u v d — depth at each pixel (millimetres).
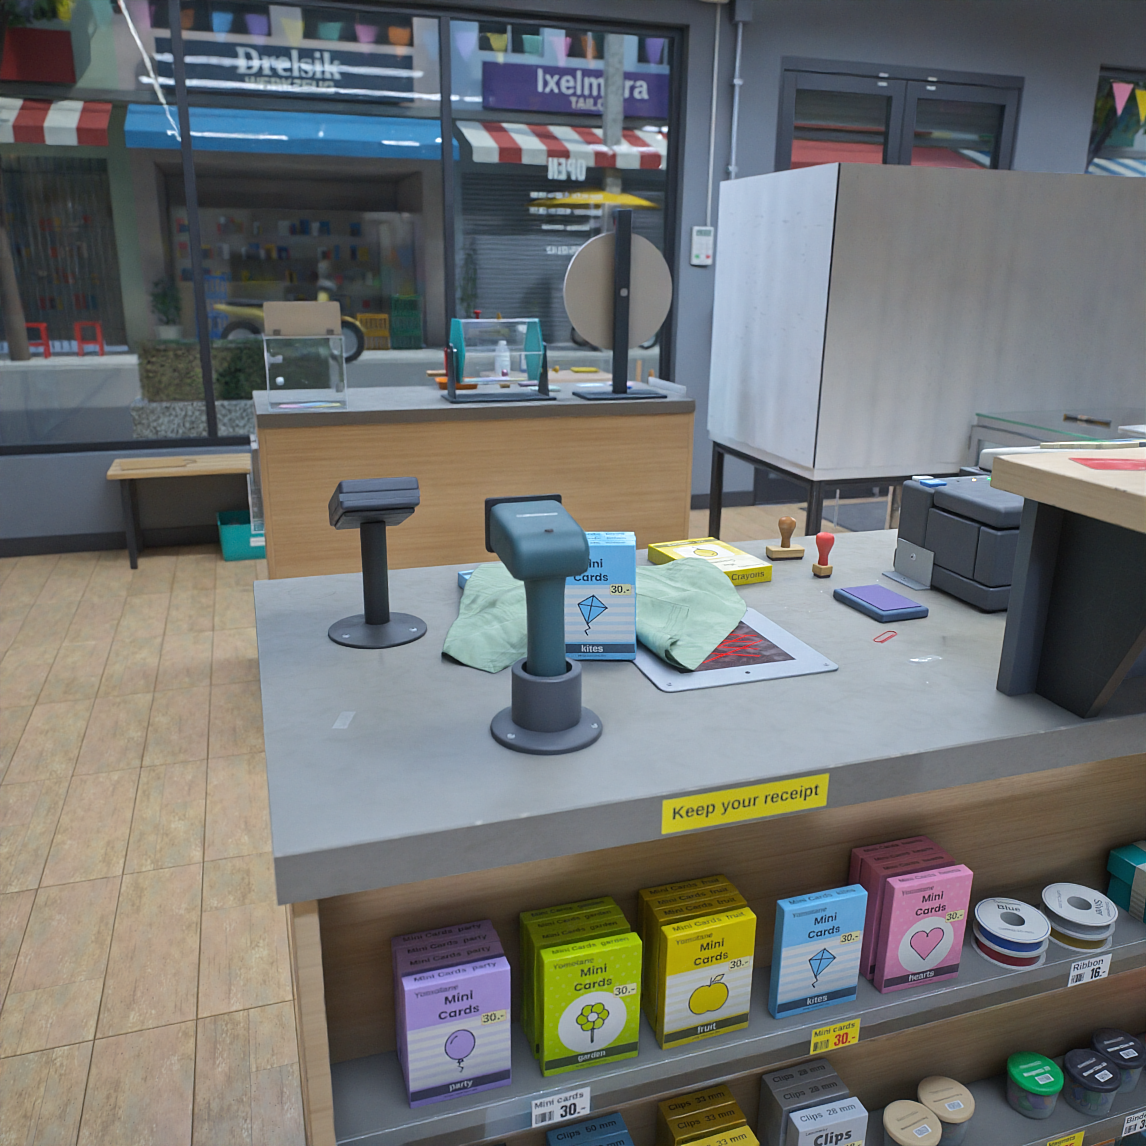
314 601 1212
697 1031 930
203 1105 1591
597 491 3064
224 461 4454
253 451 2900
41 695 3074
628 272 2985
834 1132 1020
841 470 2845
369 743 857
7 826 2364
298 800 765
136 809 2446
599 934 891
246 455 4596
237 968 1901
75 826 2369
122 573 4274
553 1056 886
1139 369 3039
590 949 868
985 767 884
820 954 955
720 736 878
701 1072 905
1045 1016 1206
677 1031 922
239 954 1940
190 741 2794
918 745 865
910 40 5123
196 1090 1620
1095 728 914
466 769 815
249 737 2822
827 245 2654
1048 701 956
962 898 991
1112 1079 1142
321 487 2798
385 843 718
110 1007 1797
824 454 2806
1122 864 1123
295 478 2768
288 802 762
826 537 1306
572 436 2988
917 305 2757
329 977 877
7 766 2644
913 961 996
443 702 939
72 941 1970
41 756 2699
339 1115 848
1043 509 914
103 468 4499
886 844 1031
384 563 1088
